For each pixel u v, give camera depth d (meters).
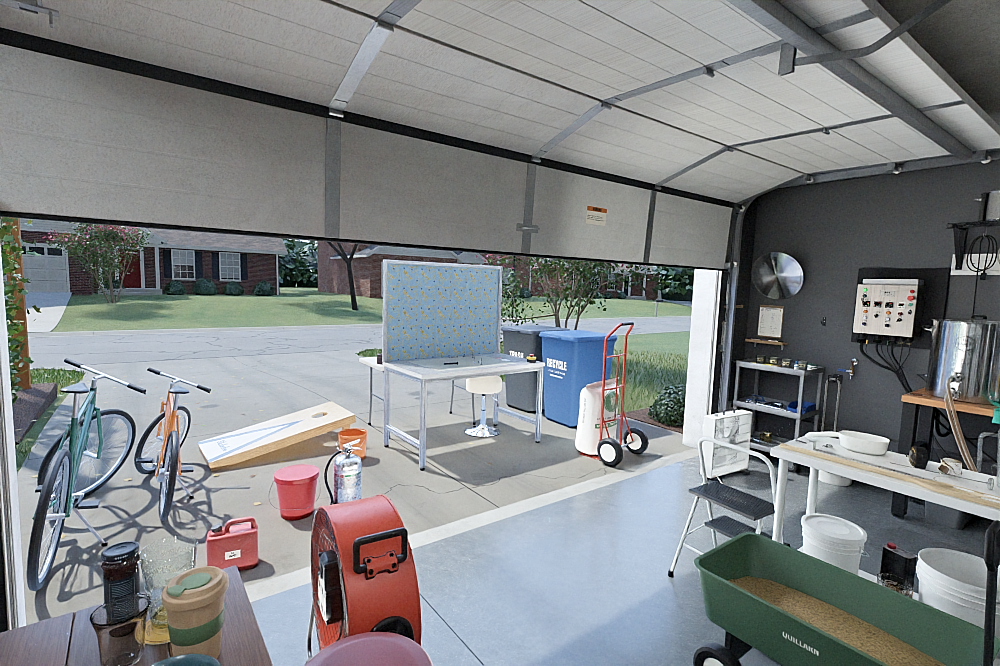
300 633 2.214
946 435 3.828
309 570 2.688
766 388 4.970
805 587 2.061
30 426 5.135
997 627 1.827
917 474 2.025
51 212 1.822
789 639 1.715
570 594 2.549
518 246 3.125
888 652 1.735
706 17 1.738
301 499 3.217
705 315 4.799
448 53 2.073
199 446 4.337
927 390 3.541
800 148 3.309
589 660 2.108
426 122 2.532
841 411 4.455
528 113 2.591
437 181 2.719
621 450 4.289
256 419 5.451
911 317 3.838
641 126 2.898
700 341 4.851
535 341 5.904
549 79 2.331
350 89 2.198
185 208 2.058
